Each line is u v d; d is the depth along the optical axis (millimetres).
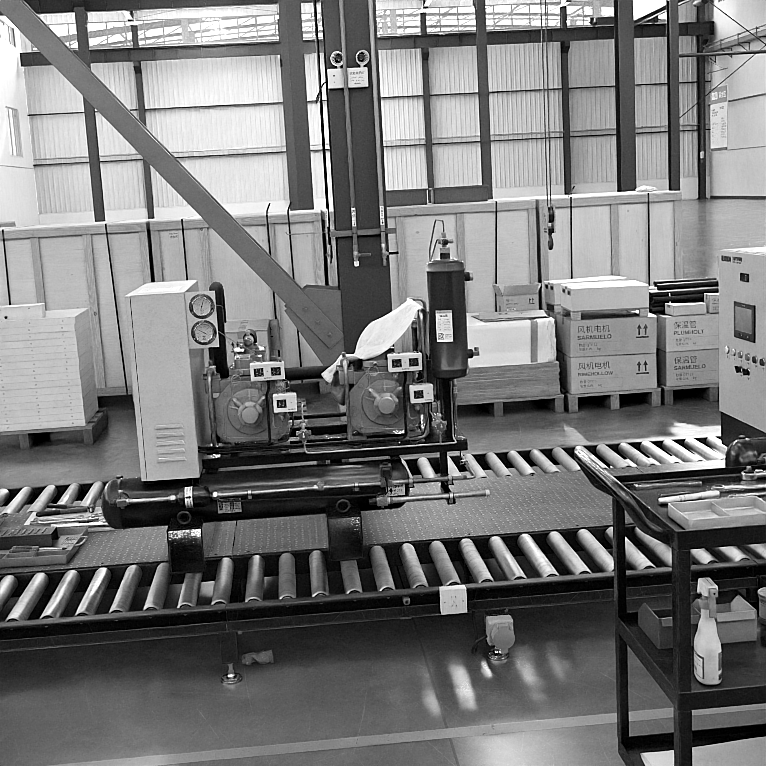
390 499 4179
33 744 3426
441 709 3505
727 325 4678
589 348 7756
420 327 4192
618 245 9084
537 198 9213
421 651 3950
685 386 7864
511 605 3824
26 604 3867
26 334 7518
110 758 3313
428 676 3746
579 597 3840
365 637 4101
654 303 7996
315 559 4153
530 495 4839
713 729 2898
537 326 7716
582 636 4002
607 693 3551
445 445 4353
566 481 5029
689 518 2447
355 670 3824
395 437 4252
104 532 4644
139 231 8742
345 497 4234
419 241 8961
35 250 8697
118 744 3396
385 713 3500
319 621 3774
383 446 4336
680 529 2388
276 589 4648
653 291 8032
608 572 3870
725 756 2731
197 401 4289
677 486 2711
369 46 7412
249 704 3614
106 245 8757
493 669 3772
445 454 4359
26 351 7533
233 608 3741
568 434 7149
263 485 4216
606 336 7750
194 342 4104
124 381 8941
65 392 7598
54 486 5471
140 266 8805
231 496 4201
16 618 3742
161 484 4211
